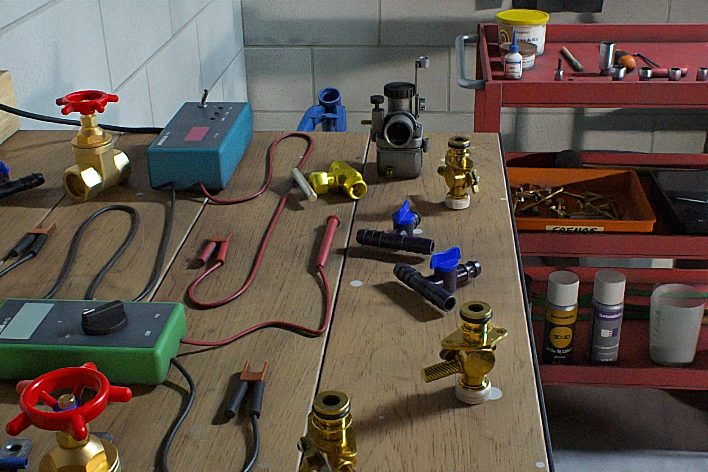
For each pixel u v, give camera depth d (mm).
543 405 653
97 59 1542
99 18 1547
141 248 893
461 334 648
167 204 986
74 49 1444
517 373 688
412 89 1004
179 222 944
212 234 916
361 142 1142
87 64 1498
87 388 685
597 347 1921
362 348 724
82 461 502
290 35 2660
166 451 611
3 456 611
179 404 664
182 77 2053
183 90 2063
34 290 822
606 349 1917
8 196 1017
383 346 725
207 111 1100
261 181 1037
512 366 696
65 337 684
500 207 957
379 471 593
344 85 2711
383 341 732
